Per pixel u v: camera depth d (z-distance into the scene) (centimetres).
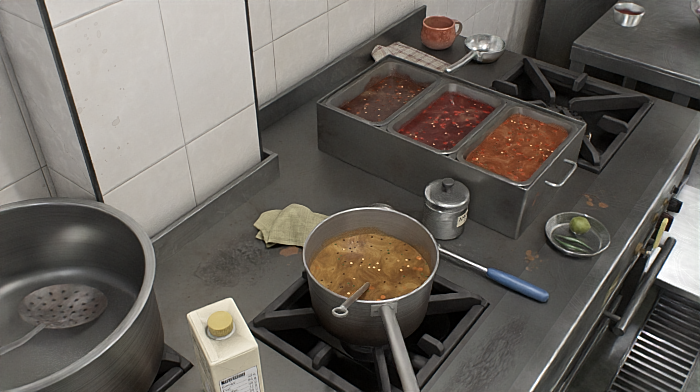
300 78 169.8
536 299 119.6
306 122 164.2
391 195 142.9
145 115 113.8
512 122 145.6
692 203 248.0
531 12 278.2
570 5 268.9
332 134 149.7
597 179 146.8
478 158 135.7
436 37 188.1
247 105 134.0
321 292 103.4
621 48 184.5
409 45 194.7
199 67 119.5
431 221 130.4
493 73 182.2
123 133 111.5
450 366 109.6
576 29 272.5
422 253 114.2
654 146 156.2
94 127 106.4
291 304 122.3
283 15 155.3
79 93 101.7
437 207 127.3
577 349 138.1
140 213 121.9
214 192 136.3
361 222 117.2
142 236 101.6
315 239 112.7
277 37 156.6
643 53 182.3
